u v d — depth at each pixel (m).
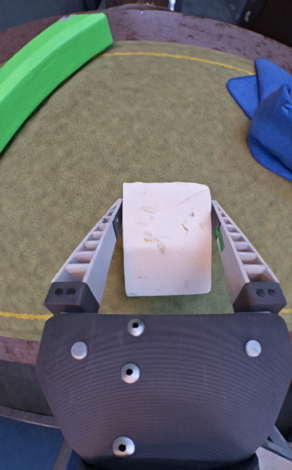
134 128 0.141
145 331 0.057
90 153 0.140
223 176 0.162
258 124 0.124
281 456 0.269
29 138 0.121
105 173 0.146
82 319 0.058
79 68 0.114
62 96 0.111
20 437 0.744
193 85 0.138
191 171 0.157
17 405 0.952
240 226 0.173
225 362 0.051
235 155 0.159
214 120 0.149
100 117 0.133
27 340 0.166
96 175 0.145
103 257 0.098
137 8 0.340
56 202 0.144
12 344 0.163
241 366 0.051
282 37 0.571
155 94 0.135
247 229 0.175
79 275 0.086
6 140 0.111
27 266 0.149
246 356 0.053
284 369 0.051
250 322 0.061
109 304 0.168
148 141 0.146
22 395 0.944
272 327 0.060
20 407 0.958
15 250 0.144
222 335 0.057
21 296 0.153
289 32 0.514
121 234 0.159
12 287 0.150
